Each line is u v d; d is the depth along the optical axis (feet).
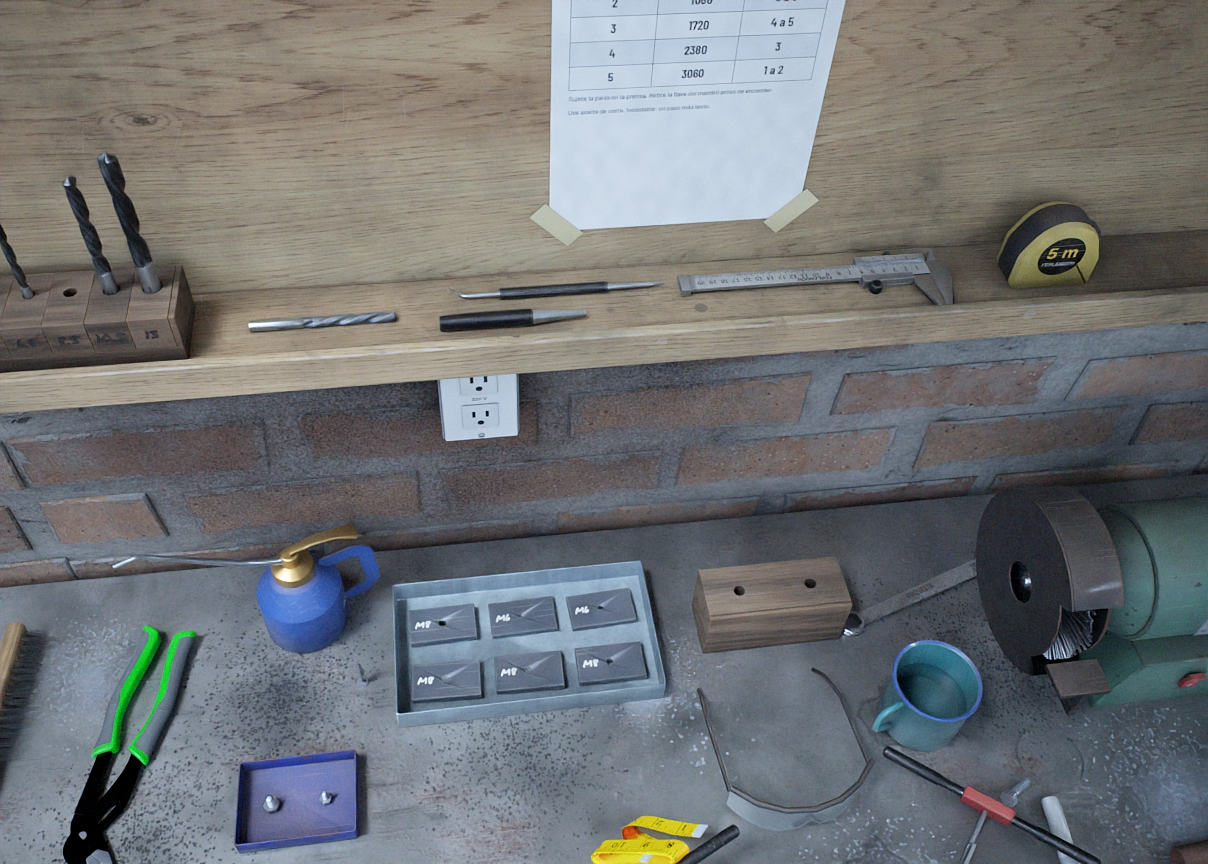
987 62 2.733
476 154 2.723
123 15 2.332
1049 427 4.115
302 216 2.789
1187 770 3.590
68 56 2.383
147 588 3.878
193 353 2.790
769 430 3.909
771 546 4.102
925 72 2.730
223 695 3.625
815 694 3.713
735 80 2.666
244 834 3.327
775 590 3.706
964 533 4.177
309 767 3.472
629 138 2.749
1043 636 3.337
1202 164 3.093
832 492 4.236
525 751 3.540
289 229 2.814
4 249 2.578
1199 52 2.802
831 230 3.082
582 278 3.033
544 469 3.871
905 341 2.986
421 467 3.789
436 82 2.558
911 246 3.173
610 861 3.227
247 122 2.566
